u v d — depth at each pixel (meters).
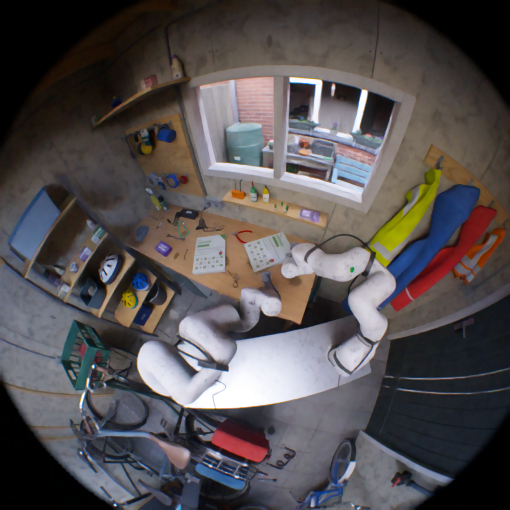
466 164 0.254
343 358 0.427
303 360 0.743
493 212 0.227
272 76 0.378
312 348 0.773
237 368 0.730
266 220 1.107
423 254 0.593
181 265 1.028
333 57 0.239
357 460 0.637
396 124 0.341
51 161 0.308
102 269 0.877
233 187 0.959
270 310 0.556
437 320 0.827
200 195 1.106
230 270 1.001
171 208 1.343
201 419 0.854
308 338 0.802
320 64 0.280
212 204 1.103
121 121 0.652
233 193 0.912
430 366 0.715
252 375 0.711
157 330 1.598
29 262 0.271
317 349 0.768
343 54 0.215
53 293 0.538
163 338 1.554
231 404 0.627
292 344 0.790
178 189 1.132
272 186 0.851
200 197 1.155
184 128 0.660
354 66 0.240
